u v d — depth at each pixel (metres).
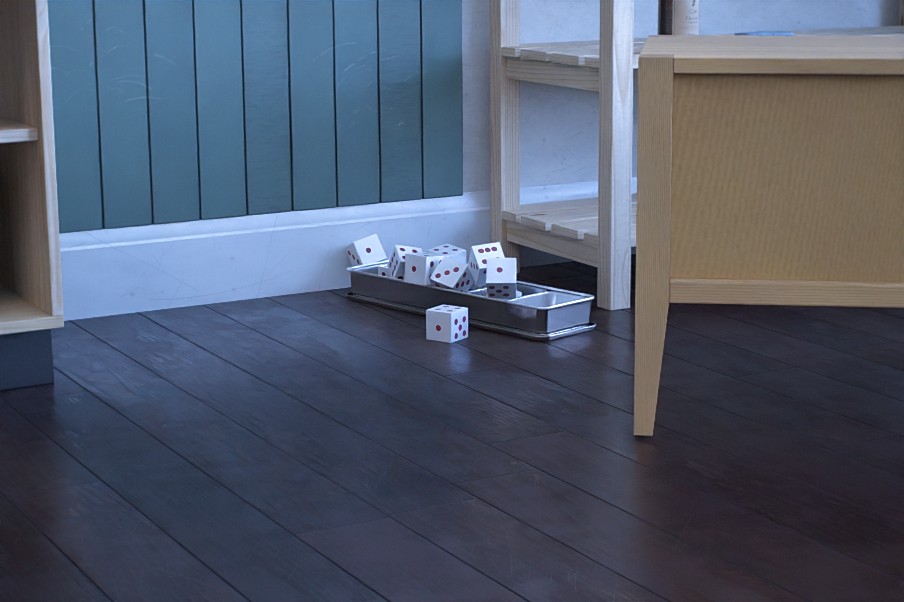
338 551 2.090
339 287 3.532
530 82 3.678
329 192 3.493
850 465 2.392
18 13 2.744
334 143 3.480
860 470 2.371
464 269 3.239
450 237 3.632
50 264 2.744
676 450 2.466
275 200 3.442
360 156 3.512
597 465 2.403
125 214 3.302
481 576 2.008
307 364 2.947
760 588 1.965
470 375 2.869
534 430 2.566
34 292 2.831
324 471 2.387
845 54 2.434
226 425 2.603
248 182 3.409
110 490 2.315
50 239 2.737
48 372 2.831
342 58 3.456
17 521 2.199
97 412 2.675
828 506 2.230
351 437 2.539
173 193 3.340
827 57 2.387
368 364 2.944
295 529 2.165
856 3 4.050
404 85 3.530
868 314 3.271
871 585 1.970
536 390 2.777
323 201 3.490
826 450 2.459
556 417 2.630
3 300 2.880
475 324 3.191
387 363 2.949
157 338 3.134
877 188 2.421
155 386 2.818
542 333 3.096
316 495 2.290
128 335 3.157
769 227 2.452
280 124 3.419
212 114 3.349
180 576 2.015
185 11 3.288
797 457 2.429
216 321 3.259
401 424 2.601
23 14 2.722
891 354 2.980
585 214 3.562
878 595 1.941
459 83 3.588
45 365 2.826
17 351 2.800
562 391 2.770
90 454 2.469
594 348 3.037
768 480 2.333
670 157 2.436
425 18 3.526
